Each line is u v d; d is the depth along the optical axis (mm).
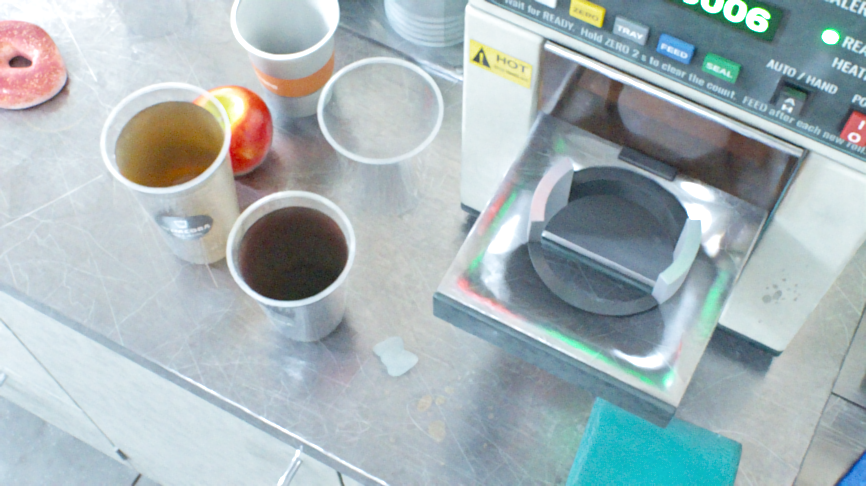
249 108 967
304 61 959
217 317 962
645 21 660
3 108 1052
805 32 605
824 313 962
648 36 670
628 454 898
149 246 991
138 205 1008
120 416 1351
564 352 721
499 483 900
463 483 900
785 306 851
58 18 1097
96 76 1067
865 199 699
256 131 969
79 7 1102
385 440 915
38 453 1835
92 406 1396
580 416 924
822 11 586
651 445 894
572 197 784
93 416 1465
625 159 761
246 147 968
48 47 1056
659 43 665
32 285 975
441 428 919
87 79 1066
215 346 950
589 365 717
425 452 911
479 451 911
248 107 967
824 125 659
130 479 1816
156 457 1494
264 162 1027
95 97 1057
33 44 1055
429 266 982
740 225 759
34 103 1045
